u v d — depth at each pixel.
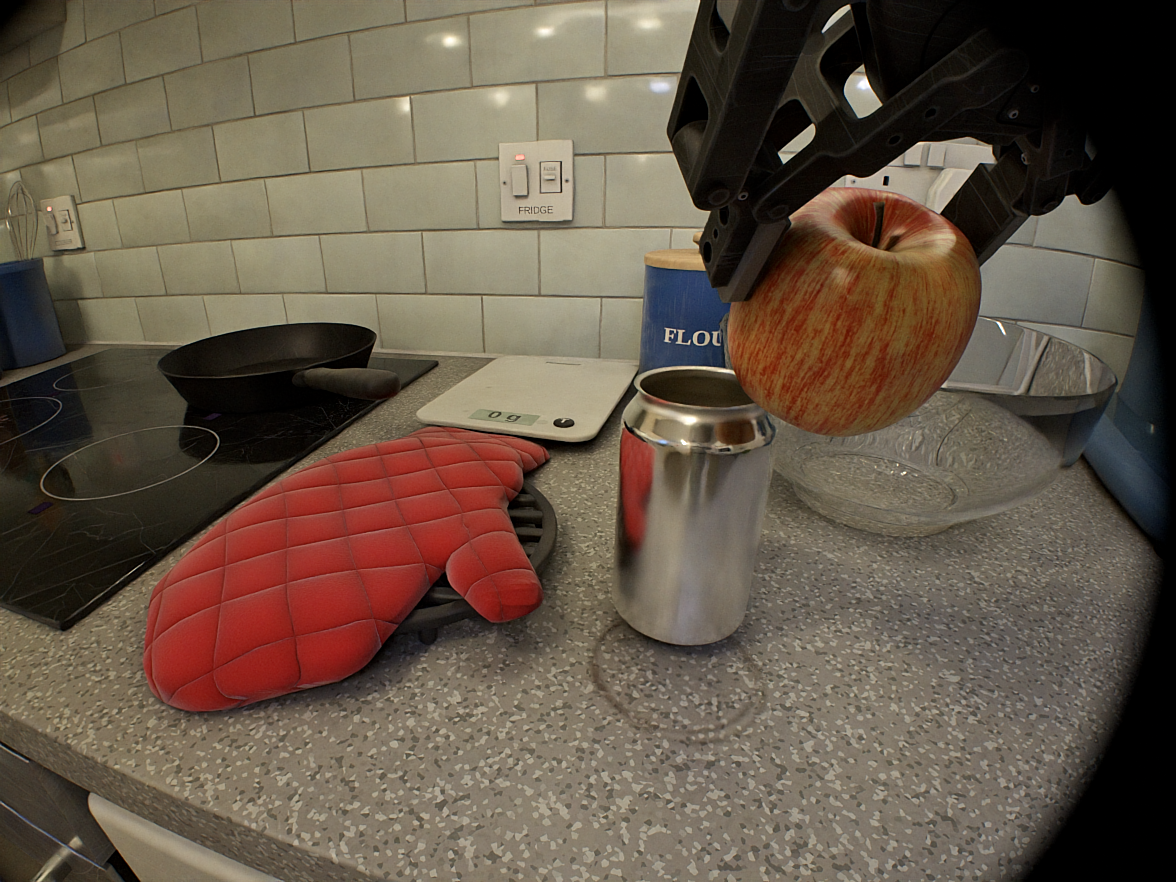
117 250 0.874
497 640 0.282
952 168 0.504
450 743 0.229
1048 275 0.526
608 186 0.631
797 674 0.252
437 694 0.252
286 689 0.243
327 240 0.760
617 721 0.235
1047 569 0.304
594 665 0.264
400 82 0.646
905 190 0.535
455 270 0.725
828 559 0.330
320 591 0.269
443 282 0.736
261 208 0.768
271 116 0.708
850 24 0.117
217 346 0.705
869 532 0.353
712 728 0.229
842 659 0.258
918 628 0.272
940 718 0.222
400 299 0.764
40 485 0.442
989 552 0.324
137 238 0.852
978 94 0.100
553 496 0.411
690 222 0.621
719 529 0.234
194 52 0.698
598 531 0.367
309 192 0.738
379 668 0.267
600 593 0.311
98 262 0.895
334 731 0.235
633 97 0.585
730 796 0.201
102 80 0.753
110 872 0.314
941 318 0.147
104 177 0.823
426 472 0.379
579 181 0.638
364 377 0.422
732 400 0.269
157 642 0.257
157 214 0.822
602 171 0.626
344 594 0.268
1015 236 0.524
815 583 0.310
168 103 0.740
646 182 0.618
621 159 0.615
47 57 0.761
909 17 0.092
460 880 0.178
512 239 0.687
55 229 0.877
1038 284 0.534
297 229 0.765
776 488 0.410
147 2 0.684
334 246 0.760
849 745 0.216
